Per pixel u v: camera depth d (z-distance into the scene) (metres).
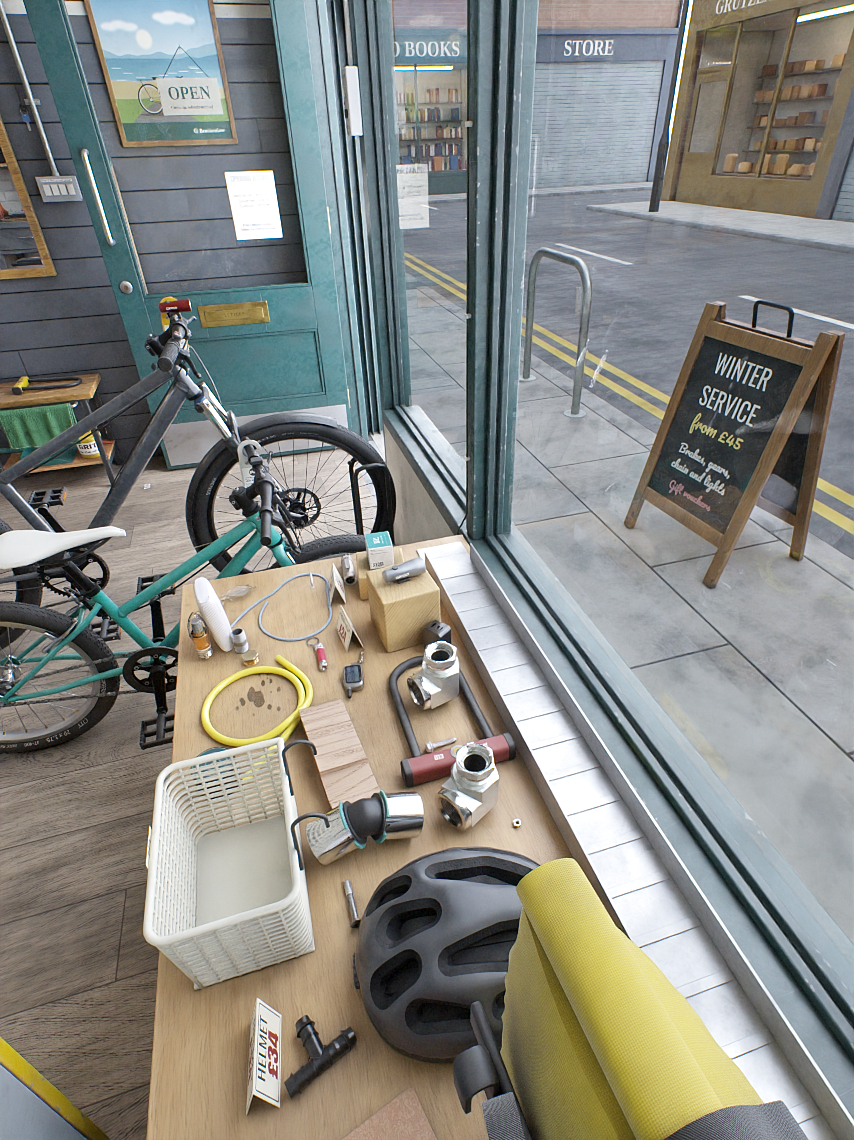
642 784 0.914
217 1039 0.672
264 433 1.833
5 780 1.619
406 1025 0.620
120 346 2.950
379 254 1.936
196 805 0.833
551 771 0.932
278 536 1.526
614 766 0.894
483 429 1.325
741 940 0.737
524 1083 0.389
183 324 1.608
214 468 1.846
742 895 0.766
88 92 2.286
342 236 2.776
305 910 0.706
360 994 0.702
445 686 1.013
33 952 1.272
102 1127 1.045
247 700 1.075
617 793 0.896
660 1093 0.311
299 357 2.986
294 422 1.848
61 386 2.779
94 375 2.938
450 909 0.651
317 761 0.918
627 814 0.871
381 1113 0.612
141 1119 1.051
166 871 0.716
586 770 0.931
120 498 1.818
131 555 2.490
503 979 0.618
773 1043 0.652
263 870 0.820
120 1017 1.173
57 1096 0.692
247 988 0.711
